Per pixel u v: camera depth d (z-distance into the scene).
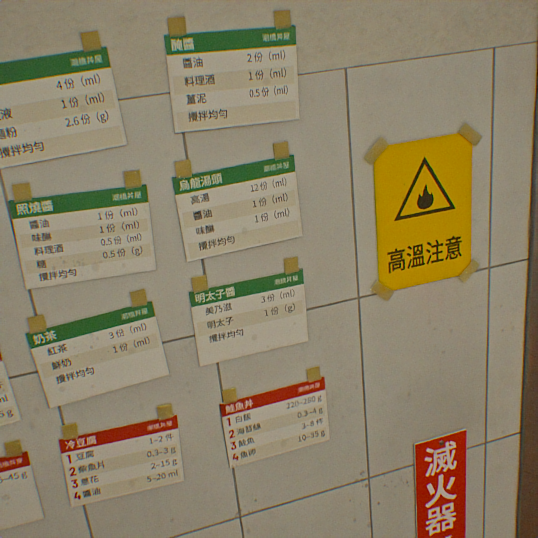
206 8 0.741
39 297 0.791
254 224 0.840
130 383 0.860
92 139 0.748
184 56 0.749
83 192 0.764
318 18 0.782
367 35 0.806
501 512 1.151
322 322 0.919
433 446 1.050
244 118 0.792
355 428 0.996
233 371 0.902
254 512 0.991
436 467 1.067
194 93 0.765
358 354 0.954
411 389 1.004
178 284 0.838
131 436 0.886
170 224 0.809
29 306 0.791
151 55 0.740
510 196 0.944
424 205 0.905
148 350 0.853
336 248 0.888
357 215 0.881
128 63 0.736
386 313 0.946
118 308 0.825
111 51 0.727
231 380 0.906
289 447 0.969
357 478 1.029
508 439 1.099
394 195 0.886
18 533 0.885
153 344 0.852
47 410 0.840
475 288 0.978
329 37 0.793
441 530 1.117
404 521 1.089
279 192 0.836
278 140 0.816
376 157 0.858
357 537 1.070
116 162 0.767
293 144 0.823
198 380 0.891
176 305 0.846
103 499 0.904
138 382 0.863
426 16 0.820
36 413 0.837
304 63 0.794
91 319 0.816
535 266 0.988
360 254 0.902
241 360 0.900
